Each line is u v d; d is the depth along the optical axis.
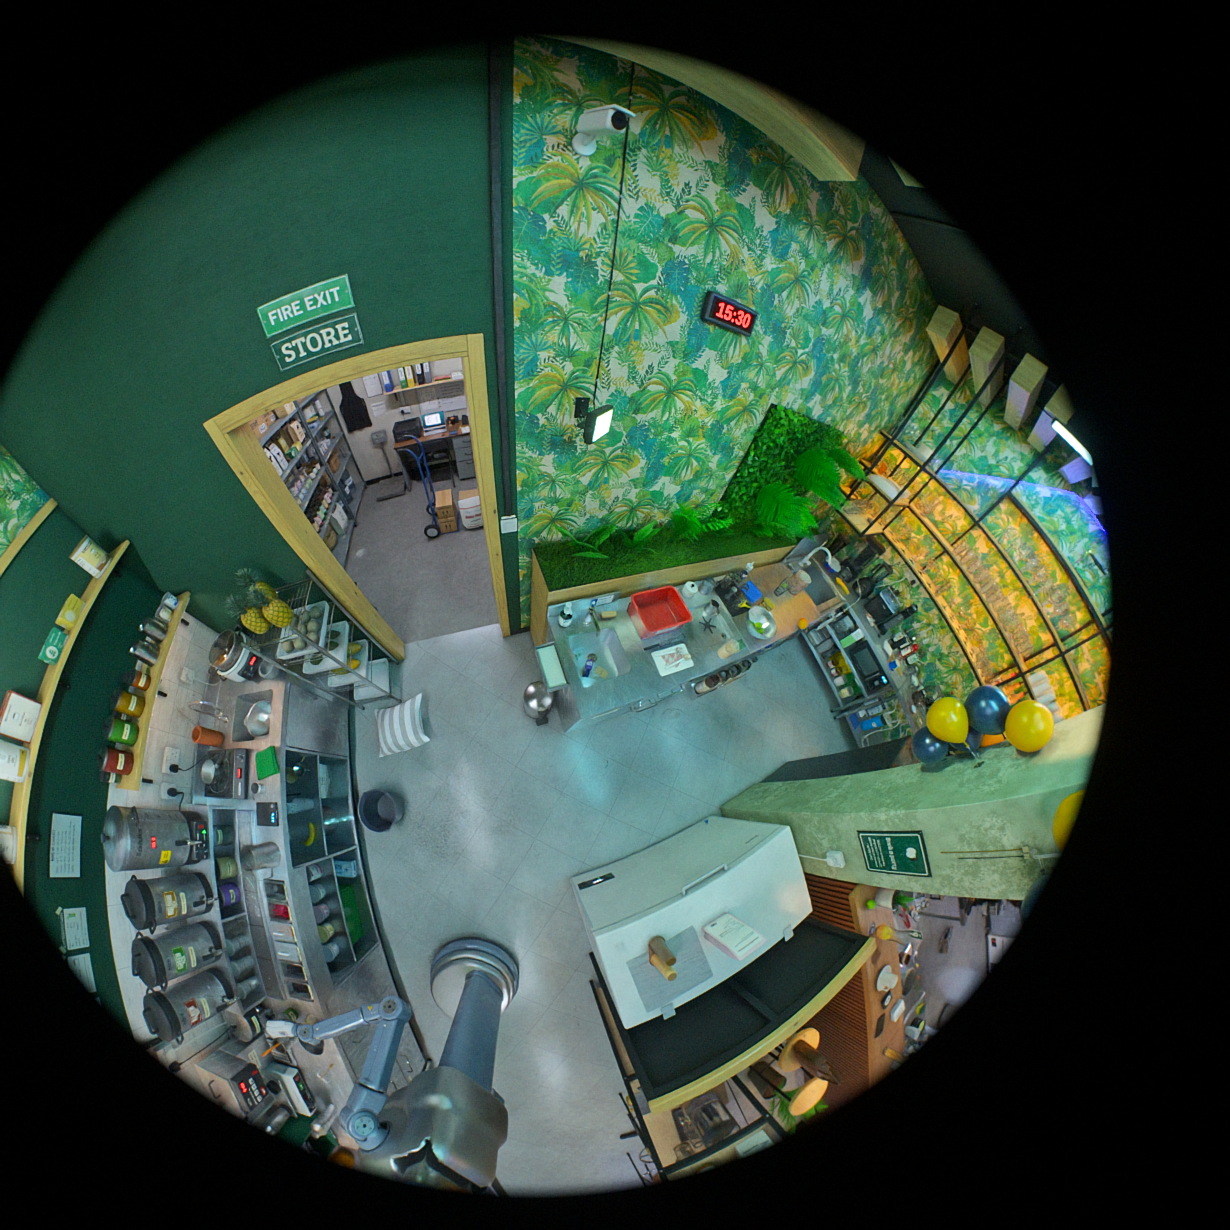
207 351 0.322
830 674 2.044
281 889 0.719
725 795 1.723
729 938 0.569
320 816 1.224
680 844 1.377
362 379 2.510
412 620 2.543
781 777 1.572
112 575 0.531
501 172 0.215
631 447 1.154
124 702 0.476
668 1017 0.456
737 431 1.133
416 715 1.898
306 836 1.140
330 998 0.467
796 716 2.022
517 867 1.514
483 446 0.996
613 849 1.575
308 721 1.416
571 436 1.052
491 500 1.238
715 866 0.950
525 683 2.253
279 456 1.682
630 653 1.486
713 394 0.938
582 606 1.603
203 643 1.149
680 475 1.360
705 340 0.715
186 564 0.831
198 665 1.078
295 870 0.807
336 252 0.296
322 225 0.217
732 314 0.586
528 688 1.876
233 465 0.647
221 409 0.483
